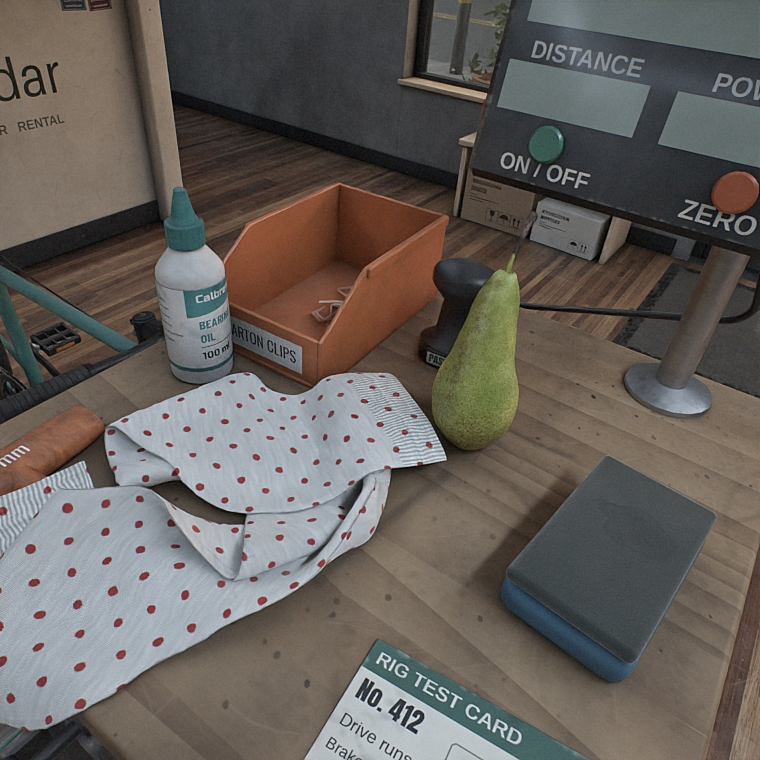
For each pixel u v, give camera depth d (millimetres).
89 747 358
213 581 280
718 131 310
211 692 254
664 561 286
